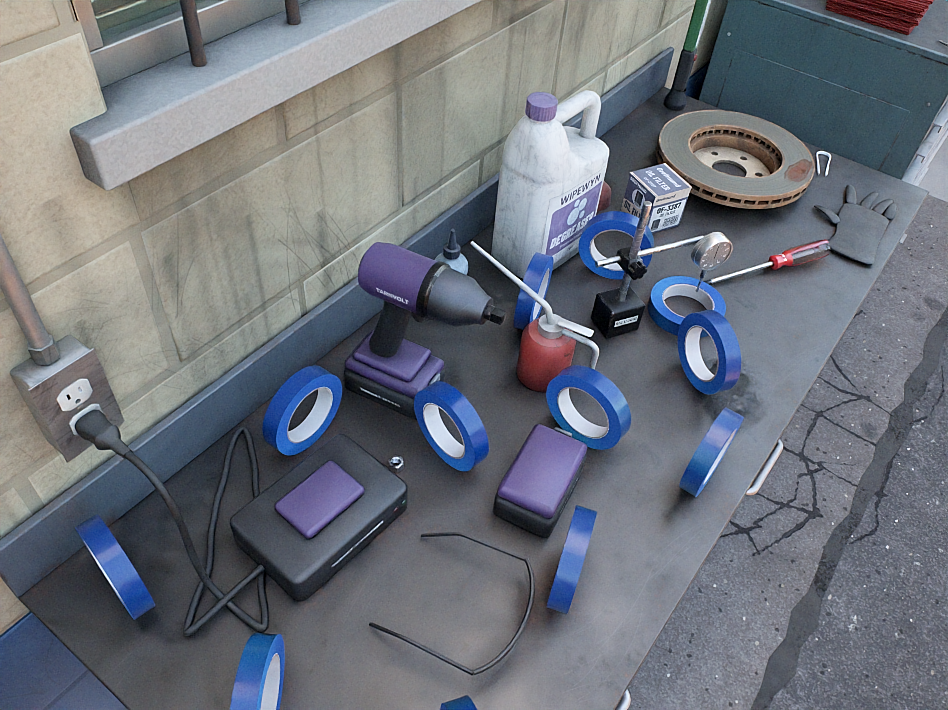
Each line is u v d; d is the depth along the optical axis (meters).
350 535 0.898
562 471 0.965
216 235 0.876
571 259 1.333
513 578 0.929
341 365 1.138
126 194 0.753
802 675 1.770
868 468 2.175
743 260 1.360
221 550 0.929
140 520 0.949
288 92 0.817
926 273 2.776
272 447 1.034
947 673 1.794
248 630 0.867
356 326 1.179
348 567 0.925
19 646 0.943
